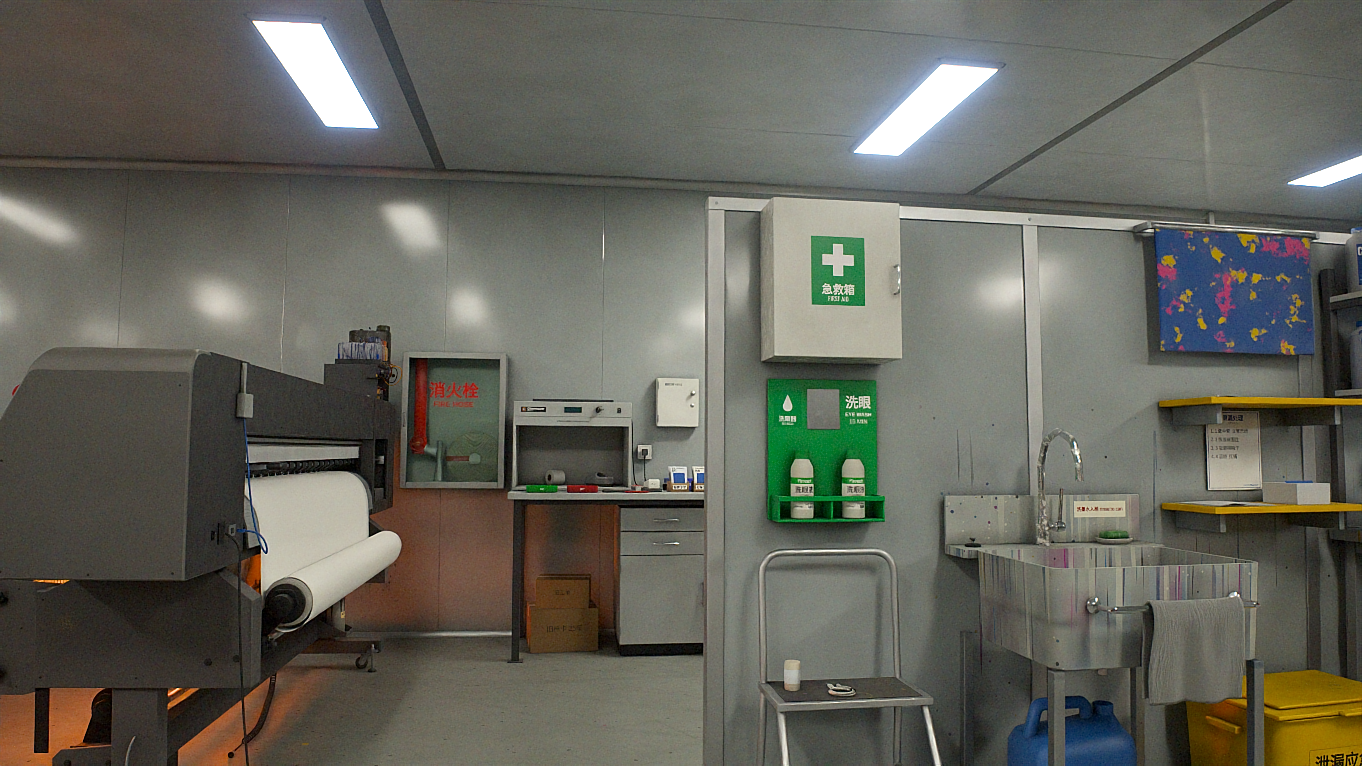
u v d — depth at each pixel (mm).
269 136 4767
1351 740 2315
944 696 2609
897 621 2519
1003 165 5200
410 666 4458
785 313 2458
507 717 3630
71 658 2376
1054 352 2744
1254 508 2528
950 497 2626
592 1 3322
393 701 3829
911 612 2615
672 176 5494
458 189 5409
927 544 2638
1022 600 2231
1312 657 2785
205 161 5170
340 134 4748
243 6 3328
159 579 2146
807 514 2504
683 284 5556
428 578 5205
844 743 2556
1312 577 2807
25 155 5009
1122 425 2757
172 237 5152
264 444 2973
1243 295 2780
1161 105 4232
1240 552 2782
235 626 2445
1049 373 2736
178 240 5156
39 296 5020
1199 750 2567
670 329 5522
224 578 2457
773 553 2505
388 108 4384
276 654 3582
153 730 2404
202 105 4312
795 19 3453
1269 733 2306
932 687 2606
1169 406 2735
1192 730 2596
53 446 2134
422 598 5191
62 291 5041
